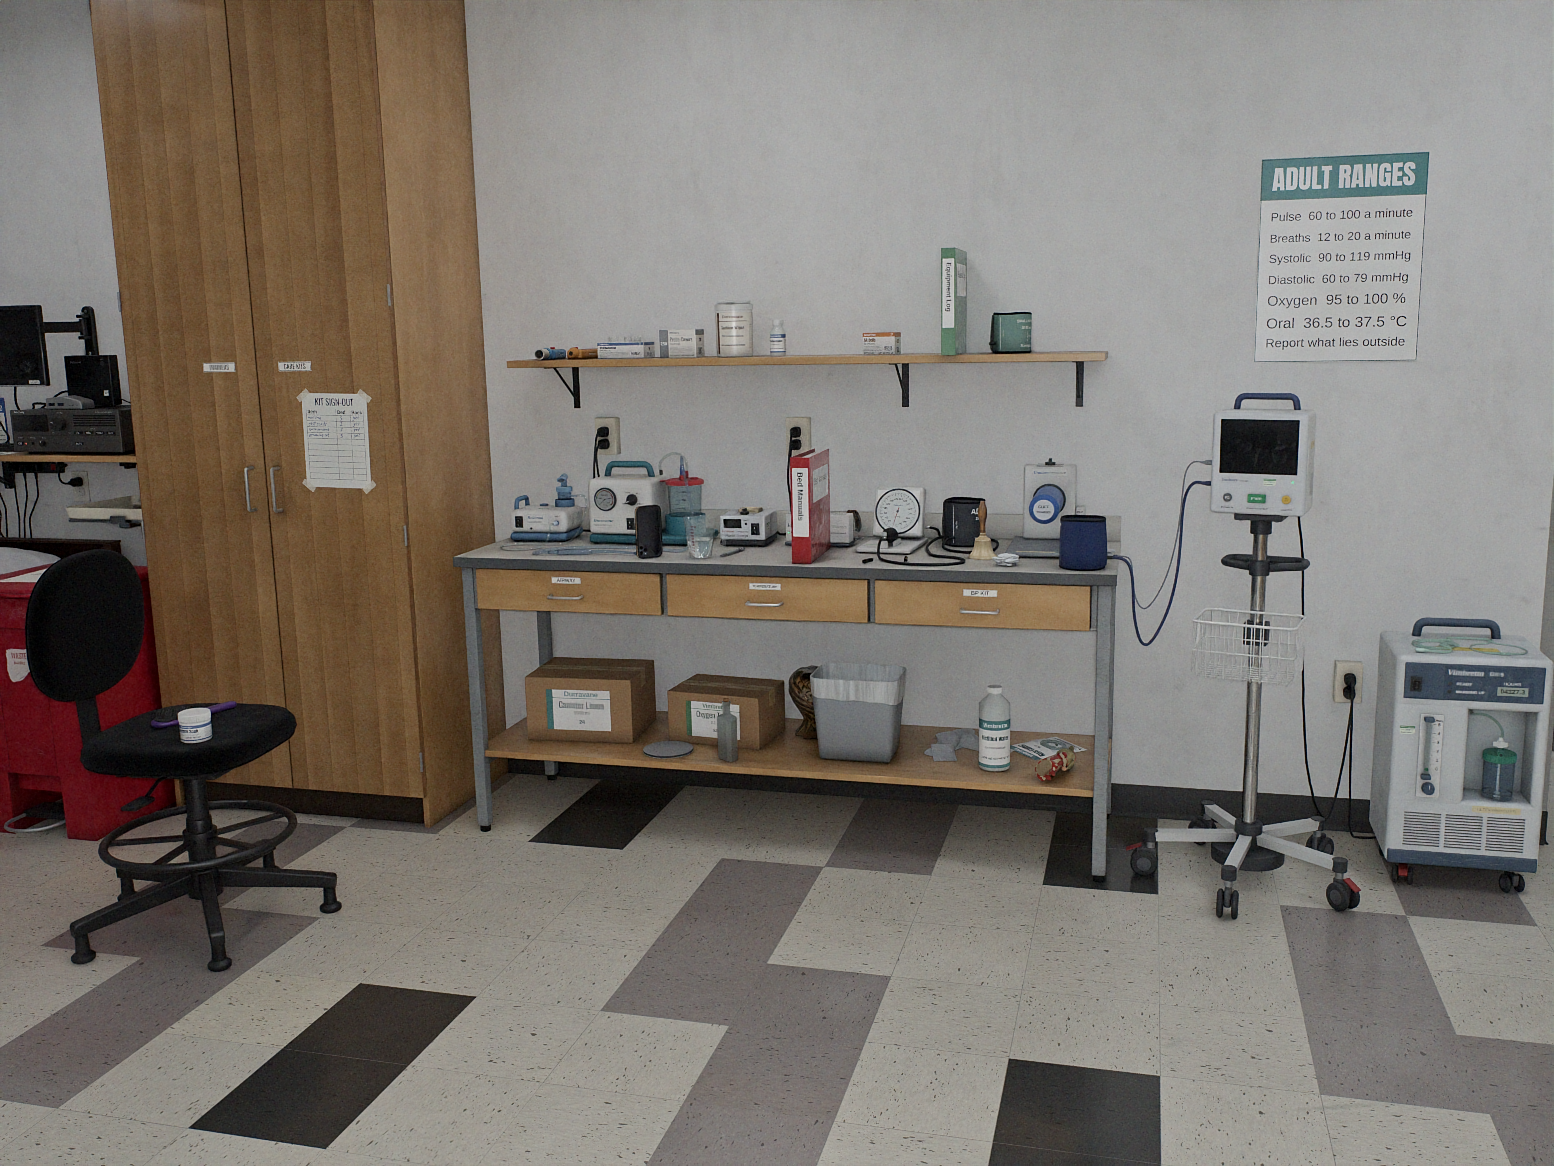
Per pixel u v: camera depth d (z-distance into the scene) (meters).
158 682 4.432
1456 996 3.078
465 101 4.341
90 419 4.543
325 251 3.967
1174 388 3.981
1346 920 3.473
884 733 3.929
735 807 4.371
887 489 4.091
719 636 4.478
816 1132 2.610
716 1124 2.642
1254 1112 2.647
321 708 4.244
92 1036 3.021
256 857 3.809
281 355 4.063
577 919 3.569
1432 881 3.700
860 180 4.105
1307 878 3.735
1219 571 4.039
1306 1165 2.479
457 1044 2.957
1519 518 3.808
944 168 4.037
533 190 4.372
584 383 4.443
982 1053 2.879
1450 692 3.534
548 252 4.396
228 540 4.223
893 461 4.229
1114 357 4.008
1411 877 3.657
